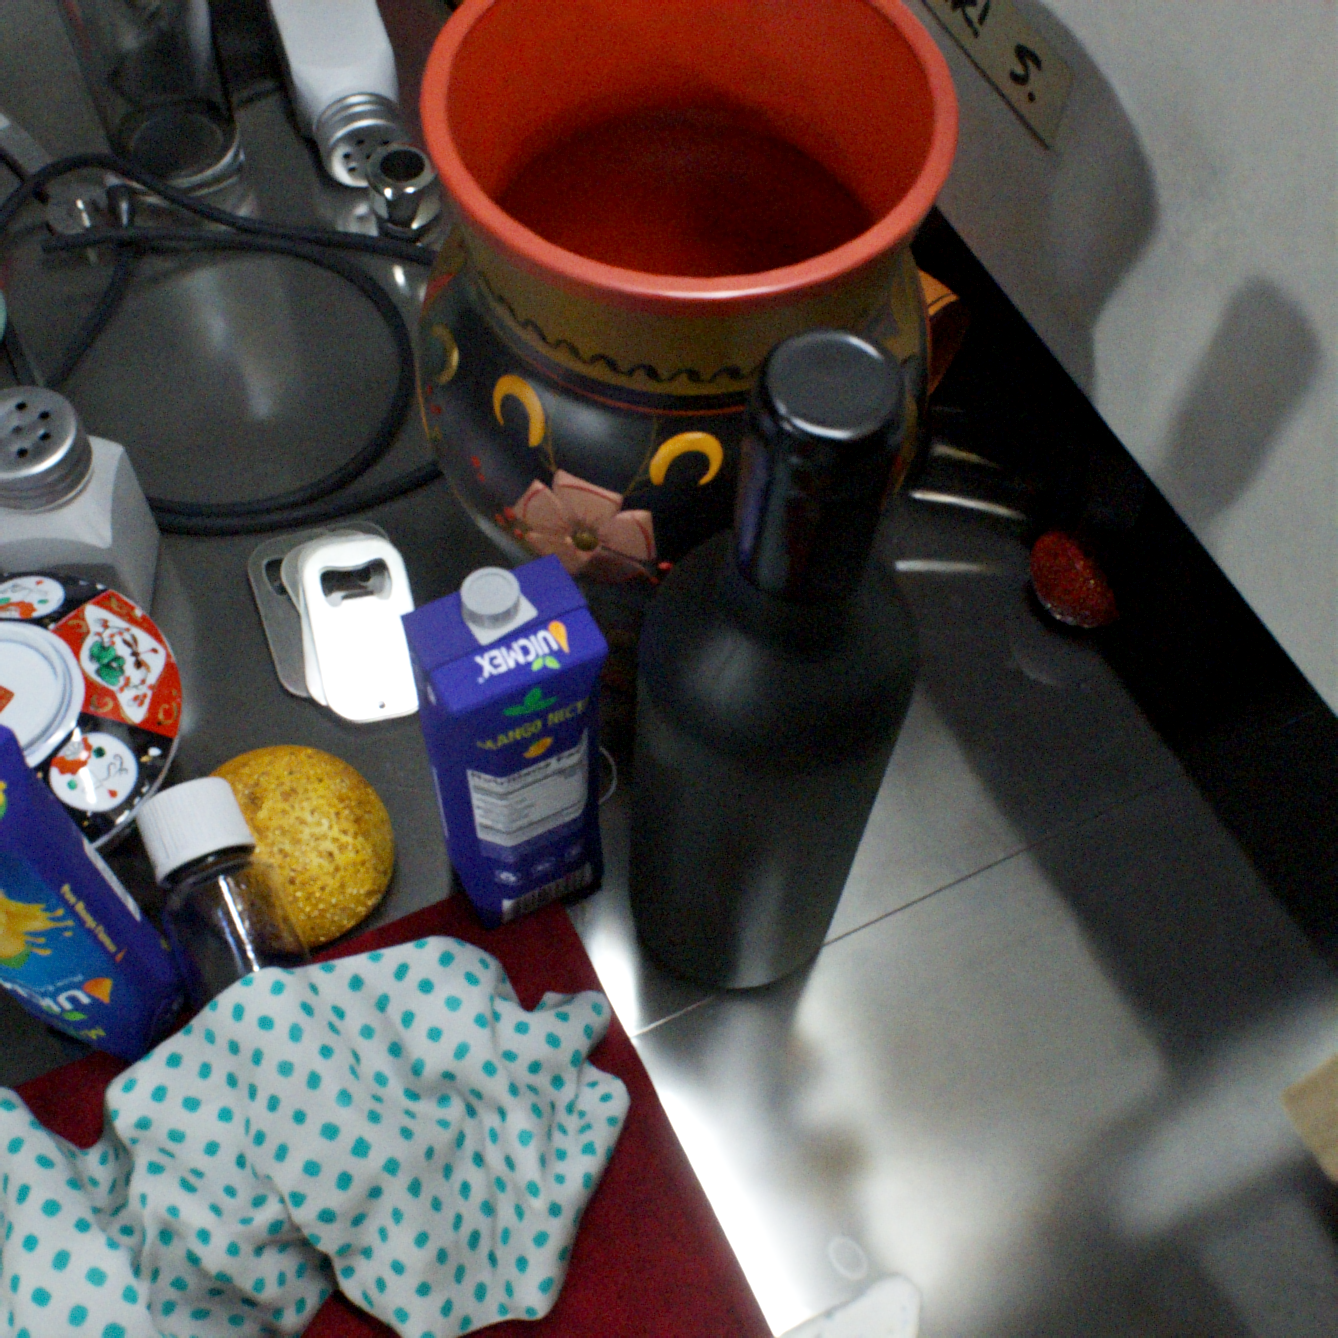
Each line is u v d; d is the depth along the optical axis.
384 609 0.599
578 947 0.549
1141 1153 0.525
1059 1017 0.547
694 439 0.424
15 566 0.567
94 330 0.676
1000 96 0.505
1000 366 0.688
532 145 0.461
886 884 0.569
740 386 0.415
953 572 0.635
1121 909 0.567
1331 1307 0.504
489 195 0.443
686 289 0.372
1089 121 0.469
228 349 0.678
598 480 0.434
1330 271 0.404
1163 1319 0.500
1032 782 0.591
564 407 0.427
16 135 0.726
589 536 0.447
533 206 0.513
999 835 0.580
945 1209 0.514
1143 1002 0.551
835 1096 0.531
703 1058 0.536
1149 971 0.556
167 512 0.631
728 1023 0.542
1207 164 0.430
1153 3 0.425
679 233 0.544
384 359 0.679
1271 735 0.604
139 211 0.715
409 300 0.695
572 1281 0.496
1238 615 0.630
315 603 0.595
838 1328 0.336
